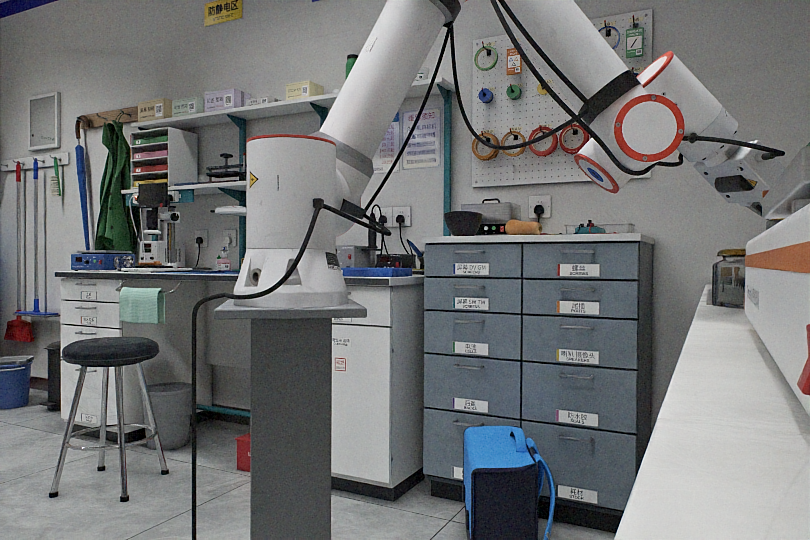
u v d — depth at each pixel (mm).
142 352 2151
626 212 2200
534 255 1904
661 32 2139
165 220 2796
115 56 3478
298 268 736
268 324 744
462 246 2017
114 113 3462
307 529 757
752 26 2010
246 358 2981
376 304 2046
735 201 902
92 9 3568
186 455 2566
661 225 2146
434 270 2065
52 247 3770
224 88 3095
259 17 2983
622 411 1787
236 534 1828
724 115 816
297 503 754
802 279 240
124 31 3441
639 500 186
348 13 2743
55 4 3730
